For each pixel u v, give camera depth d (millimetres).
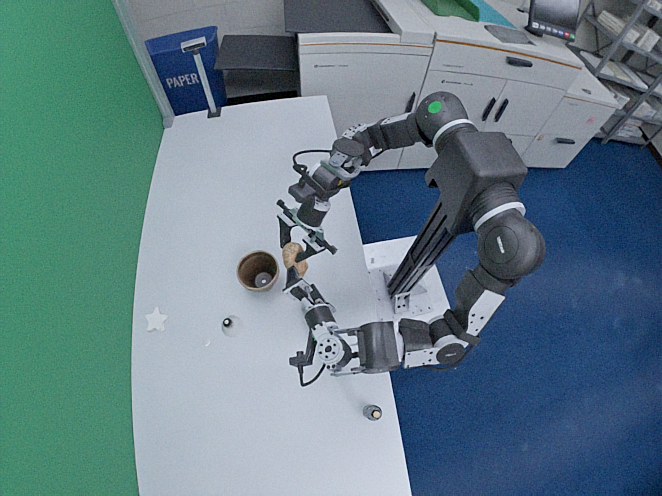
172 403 691
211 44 1514
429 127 544
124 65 772
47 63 433
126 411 643
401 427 1323
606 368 1427
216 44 1623
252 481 618
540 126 1610
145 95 946
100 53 629
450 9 1223
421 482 1195
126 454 581
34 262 429
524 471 1191
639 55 1797
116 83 737
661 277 1736
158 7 1389
